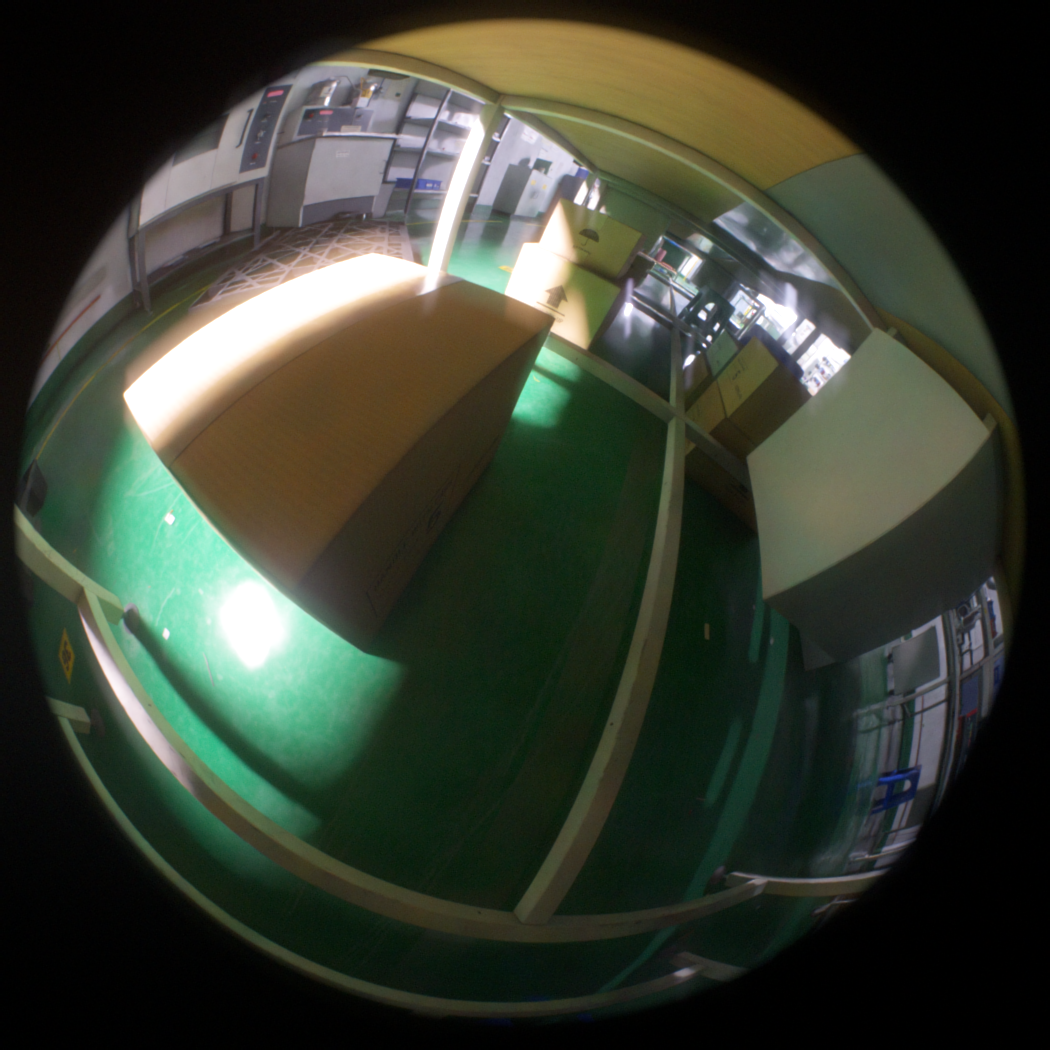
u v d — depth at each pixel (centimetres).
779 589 40.1
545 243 80.8
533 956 14.6
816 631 41.6
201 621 30.9
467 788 34.9
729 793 43.1
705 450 74.7
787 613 42.2
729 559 78.3
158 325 47.8
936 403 12.4
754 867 29.7
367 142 75.3
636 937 18.1
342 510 16.6
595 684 49.4
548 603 54.3
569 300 92.4
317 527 15.6
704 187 39.5
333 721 33.6
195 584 32.8
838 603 34.4
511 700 44.0
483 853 29.1
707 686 55.9
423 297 31.8
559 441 75.8
